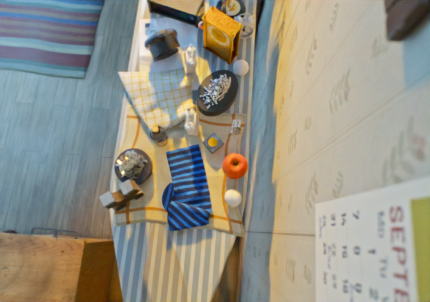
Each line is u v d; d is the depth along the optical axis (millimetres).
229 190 791
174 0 906
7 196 1671
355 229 346
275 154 896
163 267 774
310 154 565
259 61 1463
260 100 1319
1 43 1895
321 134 514
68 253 1175
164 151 847
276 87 964
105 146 1740
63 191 1678
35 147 1739
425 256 231
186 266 774
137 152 821
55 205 1659
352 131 397
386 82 324
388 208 285
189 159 839
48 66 1853
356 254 339
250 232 1311
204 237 792
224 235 793
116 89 1825
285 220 715
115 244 789
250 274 1214
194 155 842
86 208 1655
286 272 670
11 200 1666
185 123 867
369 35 370
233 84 857
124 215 804
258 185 1185
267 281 869
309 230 538
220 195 817
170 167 833
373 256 304
